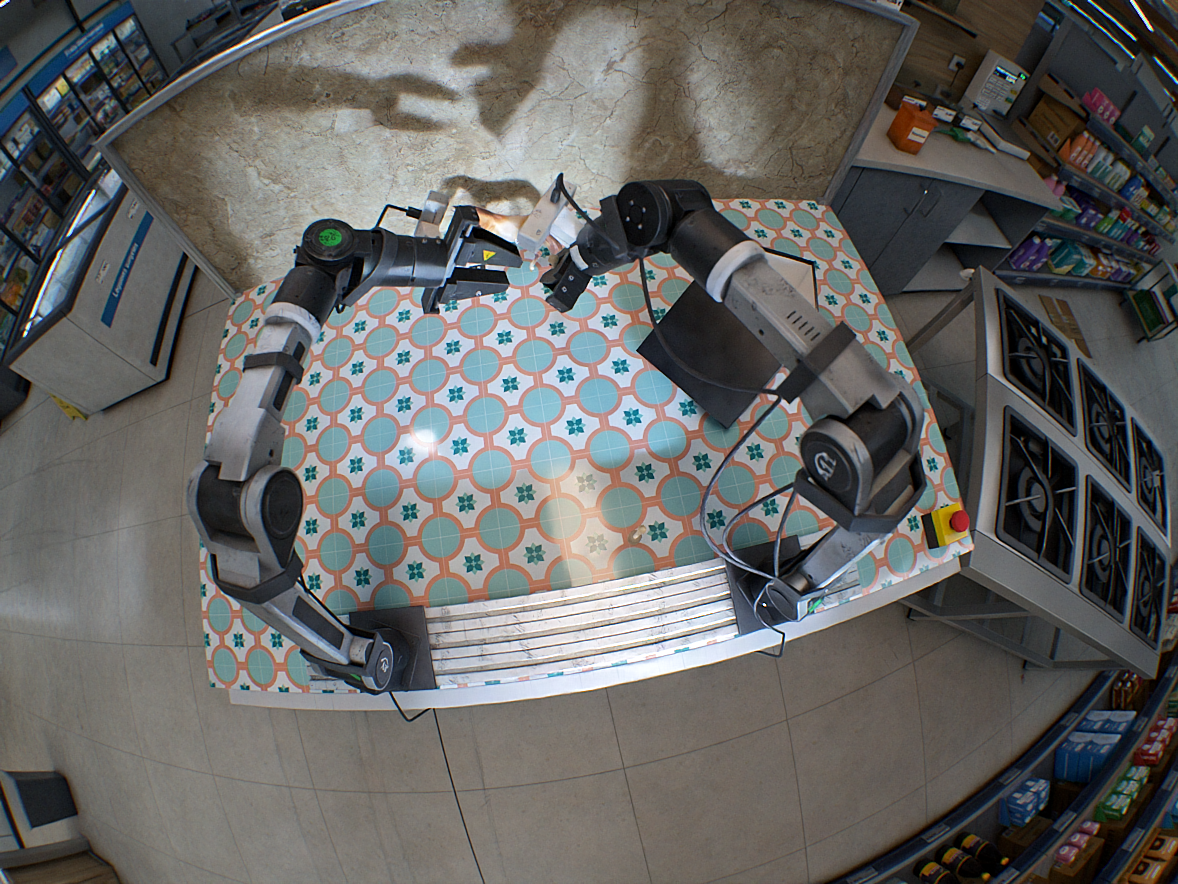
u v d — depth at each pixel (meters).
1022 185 1.069
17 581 1.310
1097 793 0.569
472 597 0.673
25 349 0.955
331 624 0.403
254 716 1.287
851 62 0.567
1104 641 0.623
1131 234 1.612
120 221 1.237
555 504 0.721
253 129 0.519
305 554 0.687
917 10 0.859
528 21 0.493
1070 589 0.685
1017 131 1.264
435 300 0.526
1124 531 0.789
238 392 0.306
